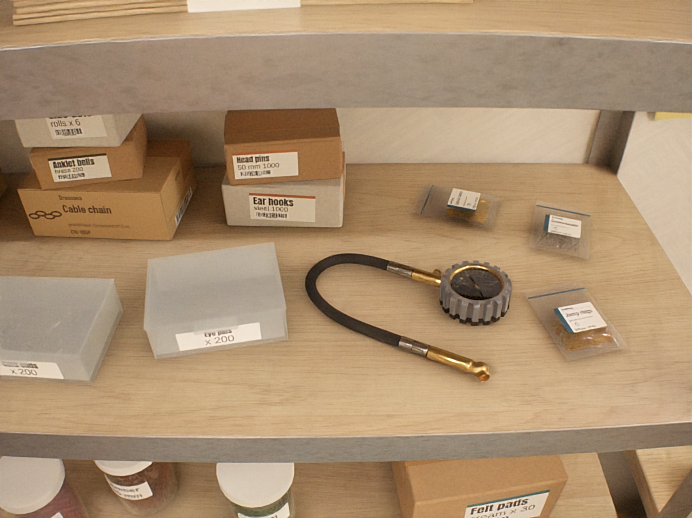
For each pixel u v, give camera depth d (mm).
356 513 822
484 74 301
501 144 833
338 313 601
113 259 685
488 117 806
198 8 311
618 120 801
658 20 310
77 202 682
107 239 713
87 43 286
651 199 895
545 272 664
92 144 641
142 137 710
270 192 696
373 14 305
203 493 844
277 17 302
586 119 807
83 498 832
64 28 301
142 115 728
